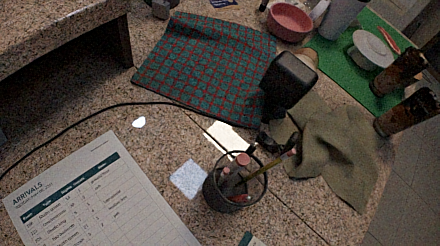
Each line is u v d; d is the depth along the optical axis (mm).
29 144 359
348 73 618
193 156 414
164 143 414
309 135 460
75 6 271
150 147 405
